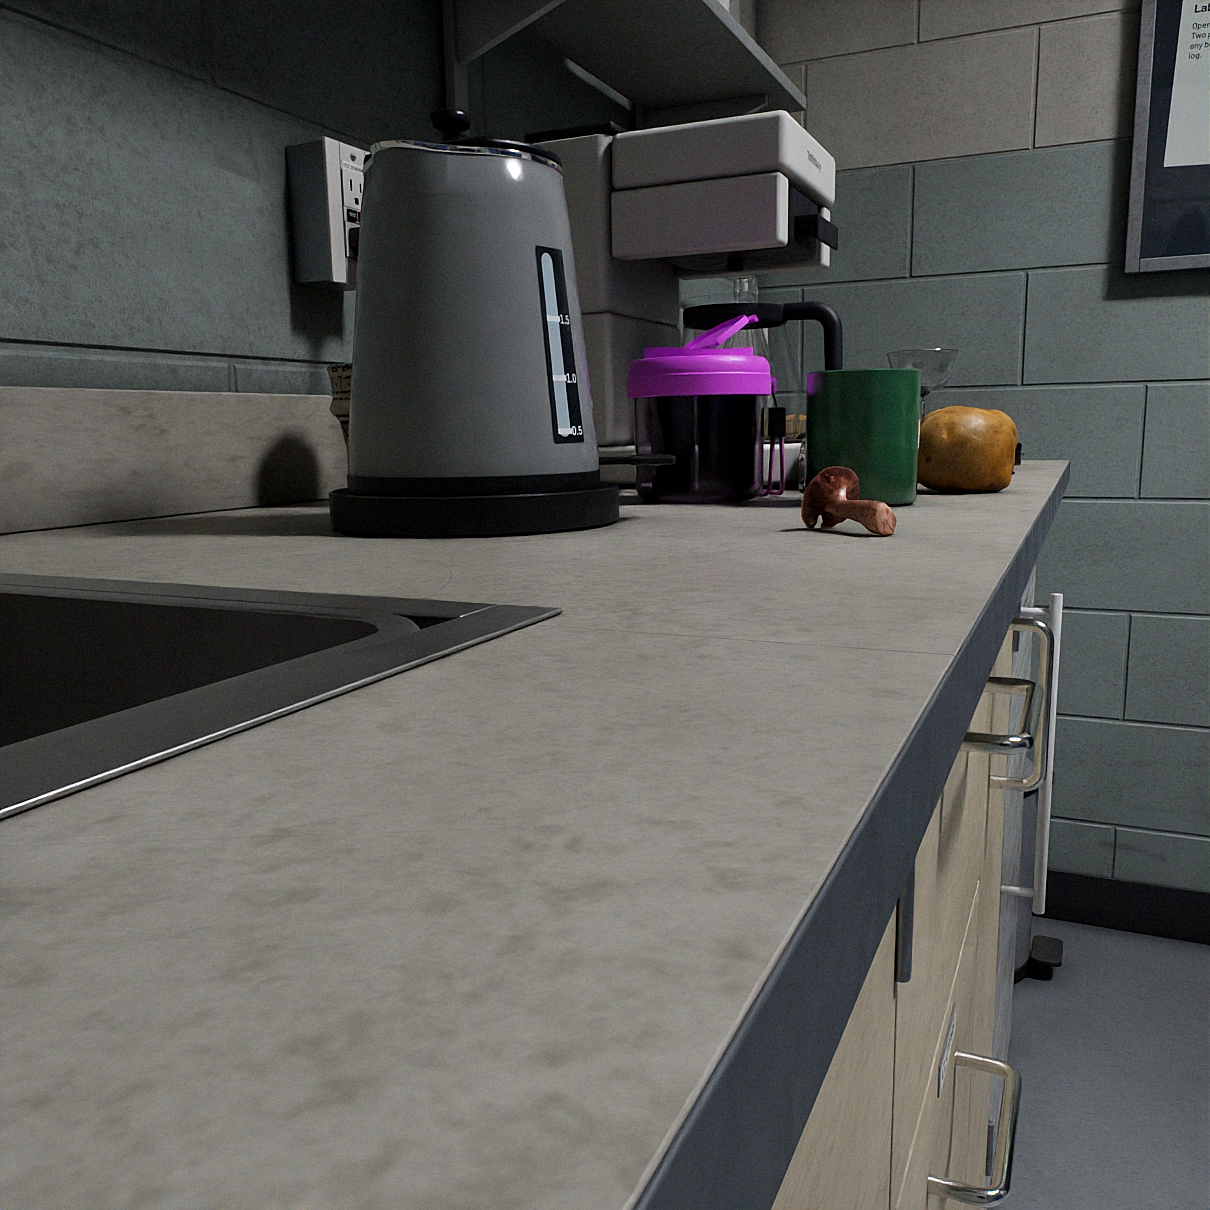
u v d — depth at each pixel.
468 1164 0.087
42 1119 0.094
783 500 0.817
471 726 0.215
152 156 0.758
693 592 0.380
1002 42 1.833
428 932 0.127
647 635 0.304
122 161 0.735
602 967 0.118
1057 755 1.987
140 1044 0.105
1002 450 0.842
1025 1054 1.605
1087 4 1.771
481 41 1.055
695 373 0.763
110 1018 0.110
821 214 1.033
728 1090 0.102
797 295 2.051
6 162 0.658
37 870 0.147
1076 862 2.004
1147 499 1.854
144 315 0.759
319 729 0.214
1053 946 1.842
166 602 0.370
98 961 0.122
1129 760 1.936
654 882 0.140
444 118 0.604
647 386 0.782
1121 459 1.861
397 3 1.004
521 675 0.258
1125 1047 1.618
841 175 1.980
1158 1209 1.287
